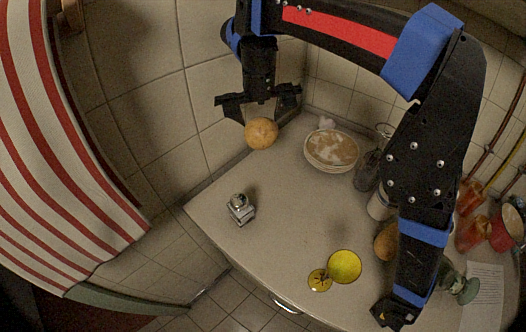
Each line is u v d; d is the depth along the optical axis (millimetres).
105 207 174
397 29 90
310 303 231
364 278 259
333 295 240
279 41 501
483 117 316
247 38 265
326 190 451
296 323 647
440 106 72
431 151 82
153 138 307
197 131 393
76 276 119
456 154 68
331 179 480
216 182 468
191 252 533
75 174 133
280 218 389
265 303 760
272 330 613
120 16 181
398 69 99
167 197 379
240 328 616
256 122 376
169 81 295
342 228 361
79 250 133
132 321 487
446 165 74
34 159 81
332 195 438
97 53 175
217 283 846
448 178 74
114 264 273
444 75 65
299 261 305
